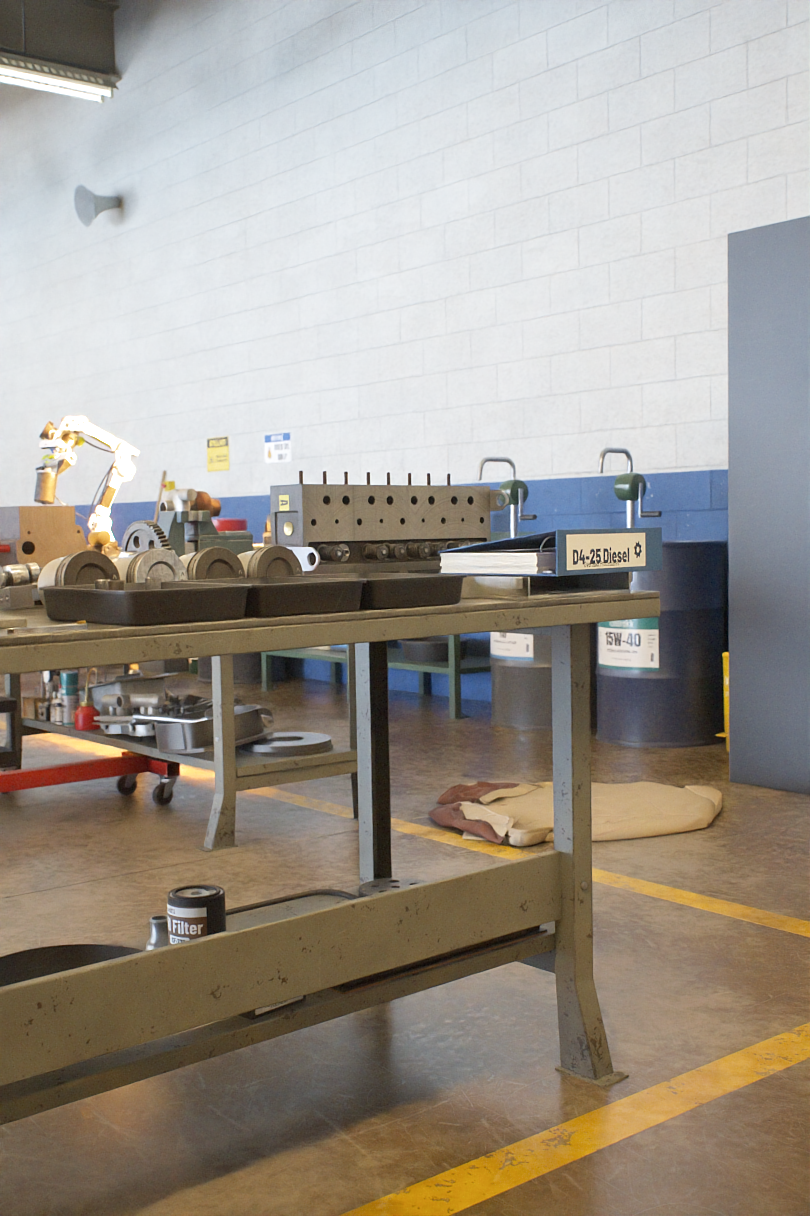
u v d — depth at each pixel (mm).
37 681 8898
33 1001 1724
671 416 6359
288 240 8706
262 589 1823
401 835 4242
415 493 2496
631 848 4020
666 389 6375
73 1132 2181
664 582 5773
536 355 7027
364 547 2431
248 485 9218
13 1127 2204
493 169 7207
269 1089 2333
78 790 5085
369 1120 2204
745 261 4858
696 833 4200
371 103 7978
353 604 1924
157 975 1842
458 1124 2184
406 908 2136
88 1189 1991
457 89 7394
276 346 8872
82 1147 2128
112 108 10436
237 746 4537
